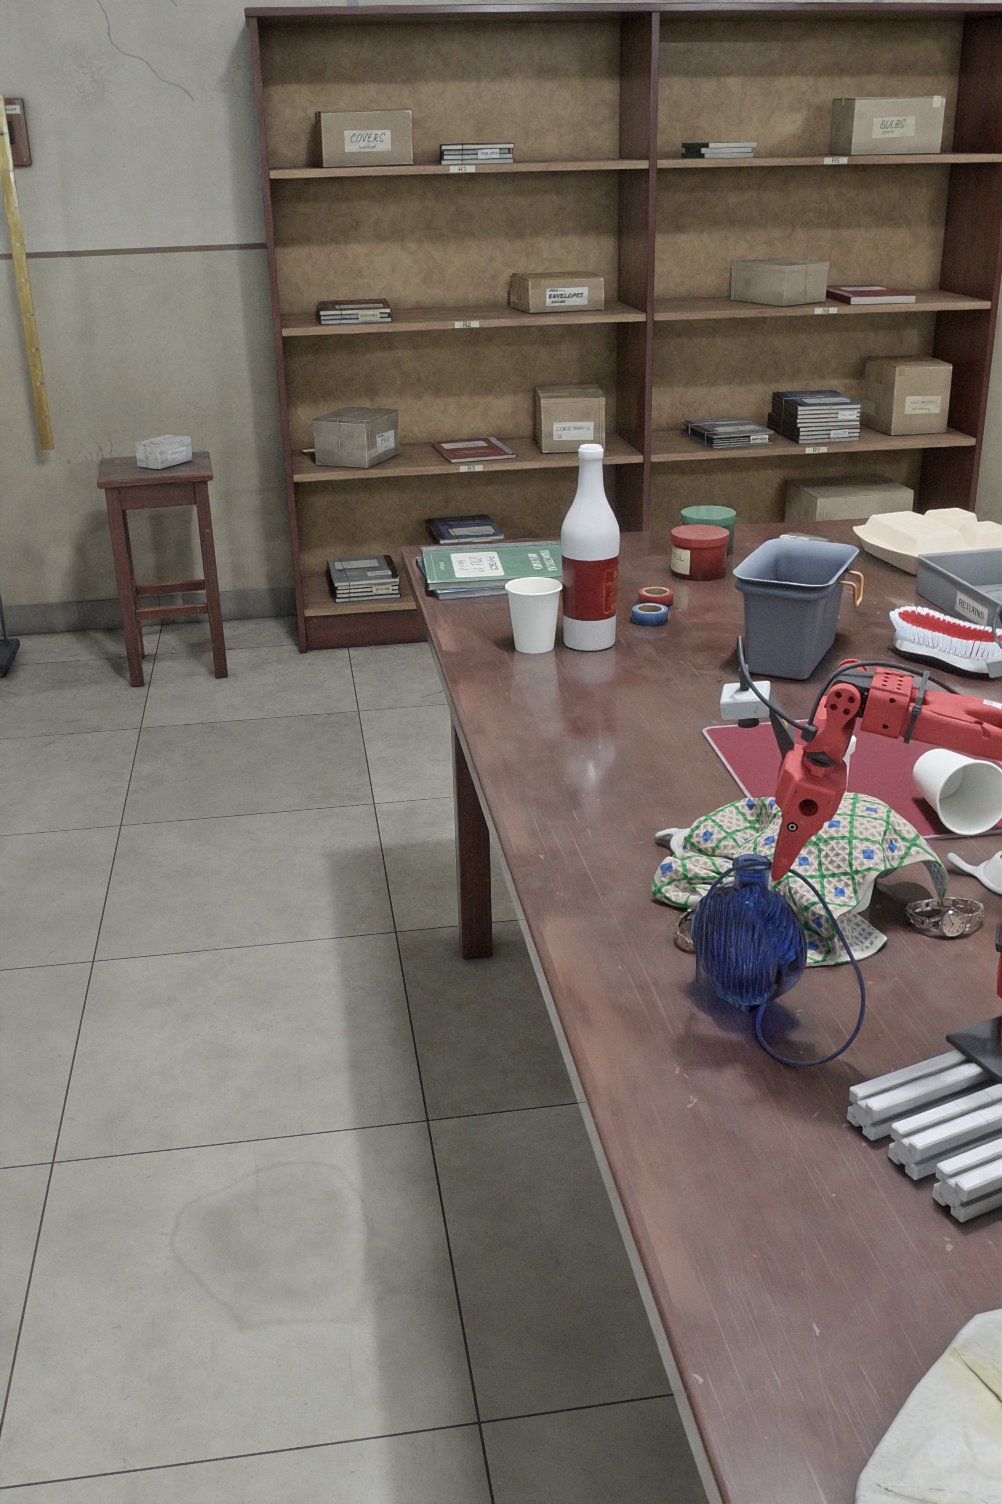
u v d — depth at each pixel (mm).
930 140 4101
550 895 1344
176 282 4206
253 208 4155
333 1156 2200
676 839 1398
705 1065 1095
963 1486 732
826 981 1199
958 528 2362
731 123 4251
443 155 3878
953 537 2257
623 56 4085
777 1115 1038
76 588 4538
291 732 3769
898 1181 969
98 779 3519
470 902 2665
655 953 1246
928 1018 1146
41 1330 1884
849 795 1307
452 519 4536
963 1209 925
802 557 1956
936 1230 925
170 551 4537
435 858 3099
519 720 1744
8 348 4207
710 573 2259
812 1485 751
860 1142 1008
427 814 3299
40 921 2883
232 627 4587
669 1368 850
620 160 3946
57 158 4017
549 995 1204
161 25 3919
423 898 2938
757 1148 1005
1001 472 4872
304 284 4252
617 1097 1062
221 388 4353
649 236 3991
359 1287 1947
